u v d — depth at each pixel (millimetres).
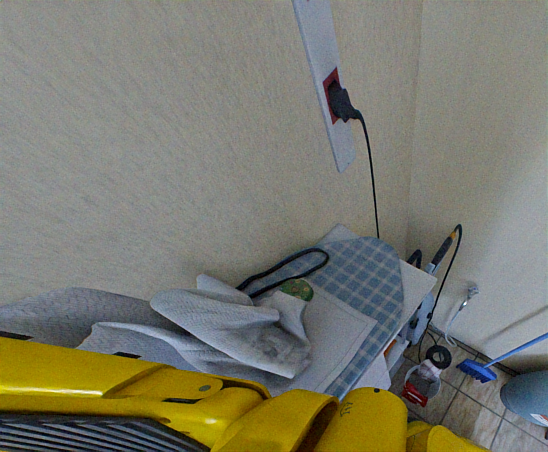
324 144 369
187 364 244
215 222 298
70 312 208
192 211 282
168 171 263
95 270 265
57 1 220
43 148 229
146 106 247
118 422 84
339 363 287
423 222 695
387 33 413
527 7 405
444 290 911
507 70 436
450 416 1060
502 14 418
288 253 388
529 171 484
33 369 68
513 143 472
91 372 71
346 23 356
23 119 223
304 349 292
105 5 230
